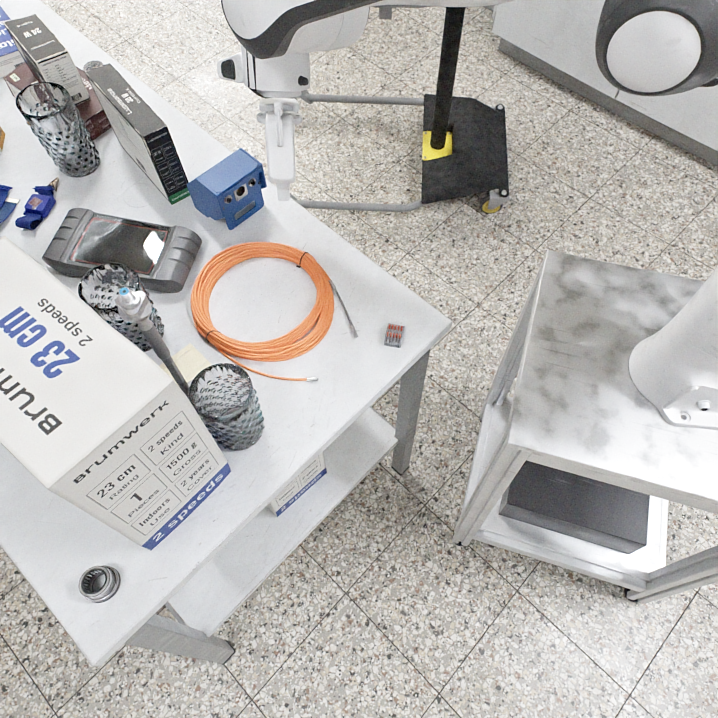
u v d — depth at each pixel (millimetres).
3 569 1565
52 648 1480
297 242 1088
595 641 1474
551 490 1388
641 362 964
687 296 1057
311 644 1472
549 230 2068
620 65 519
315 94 2282
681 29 481
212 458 803
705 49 488
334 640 1475
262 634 1483
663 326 1029
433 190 2015
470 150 2037
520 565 1553
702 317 818
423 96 2383
